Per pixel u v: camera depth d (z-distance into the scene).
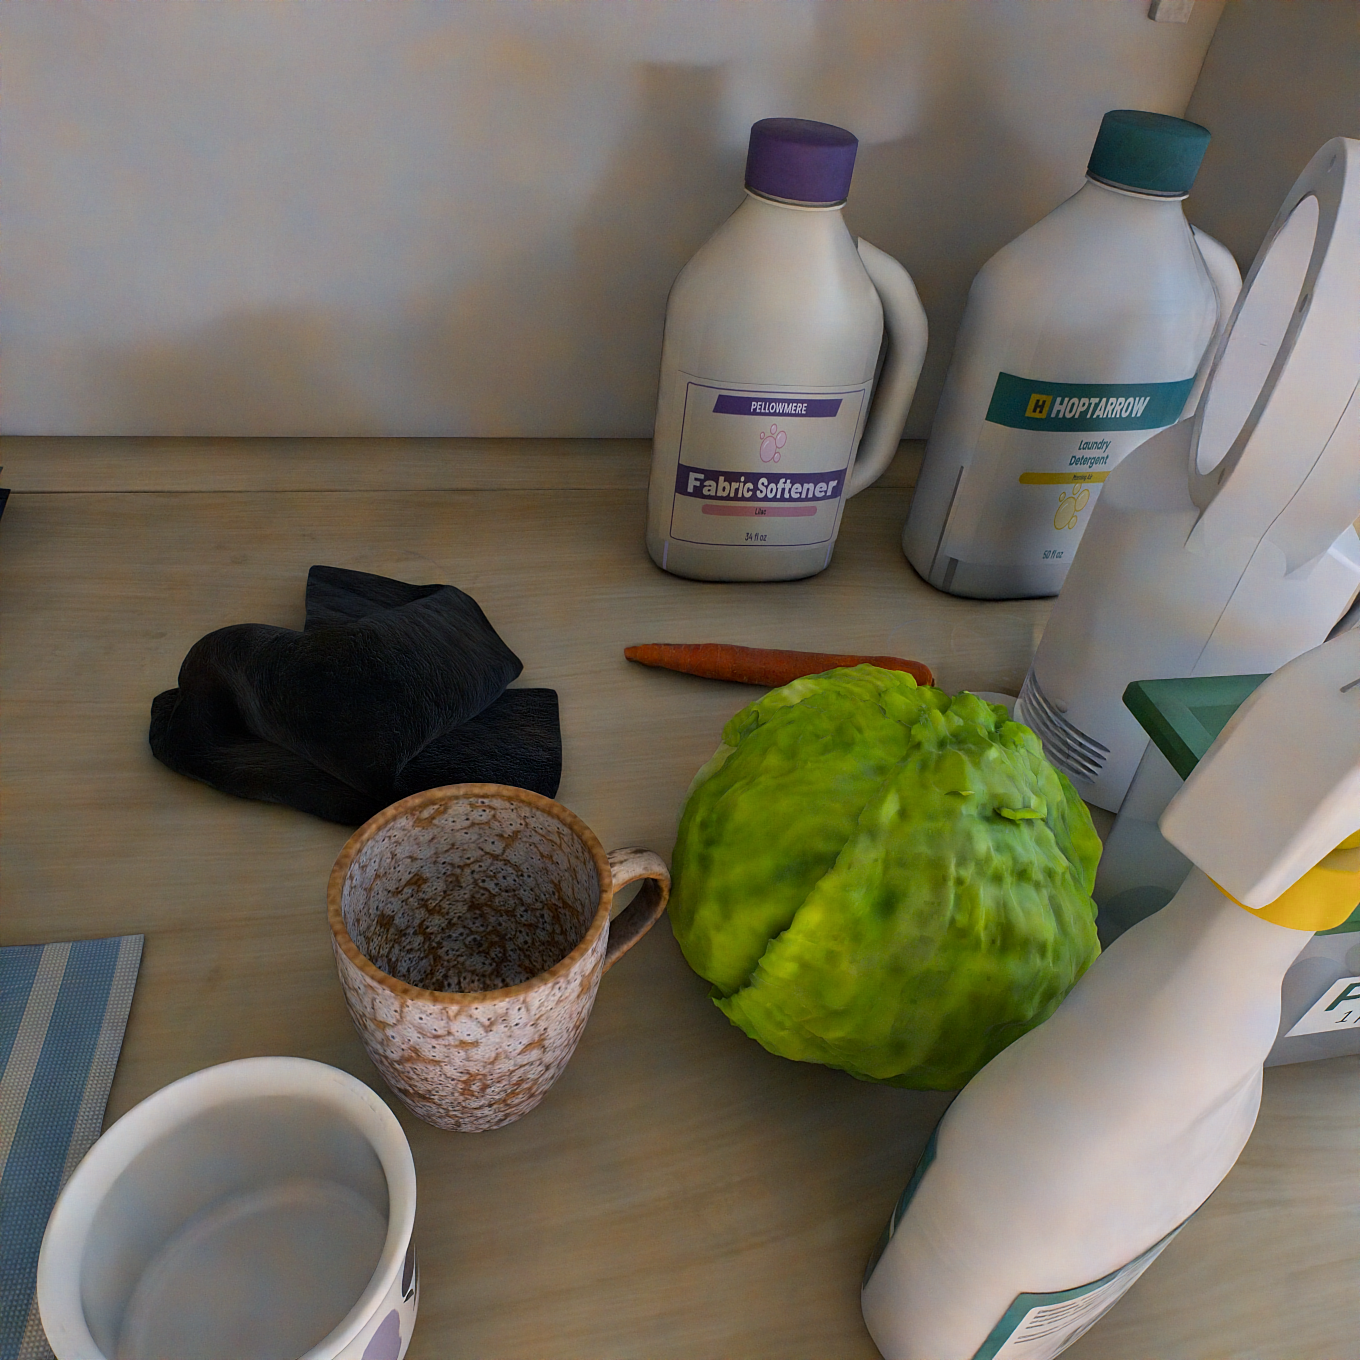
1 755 0.498
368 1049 0.352
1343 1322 0.367
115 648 0.563
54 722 0.517
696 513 0.634
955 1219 0.282
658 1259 0.359
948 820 0.352
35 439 0.713
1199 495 0.464
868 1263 0.348
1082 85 0.712
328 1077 0.316
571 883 0.386
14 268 0.653
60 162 0.623
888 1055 0.357
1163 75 0.718
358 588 0.589
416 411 0.762
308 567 0.636
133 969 0.417
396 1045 0.332
